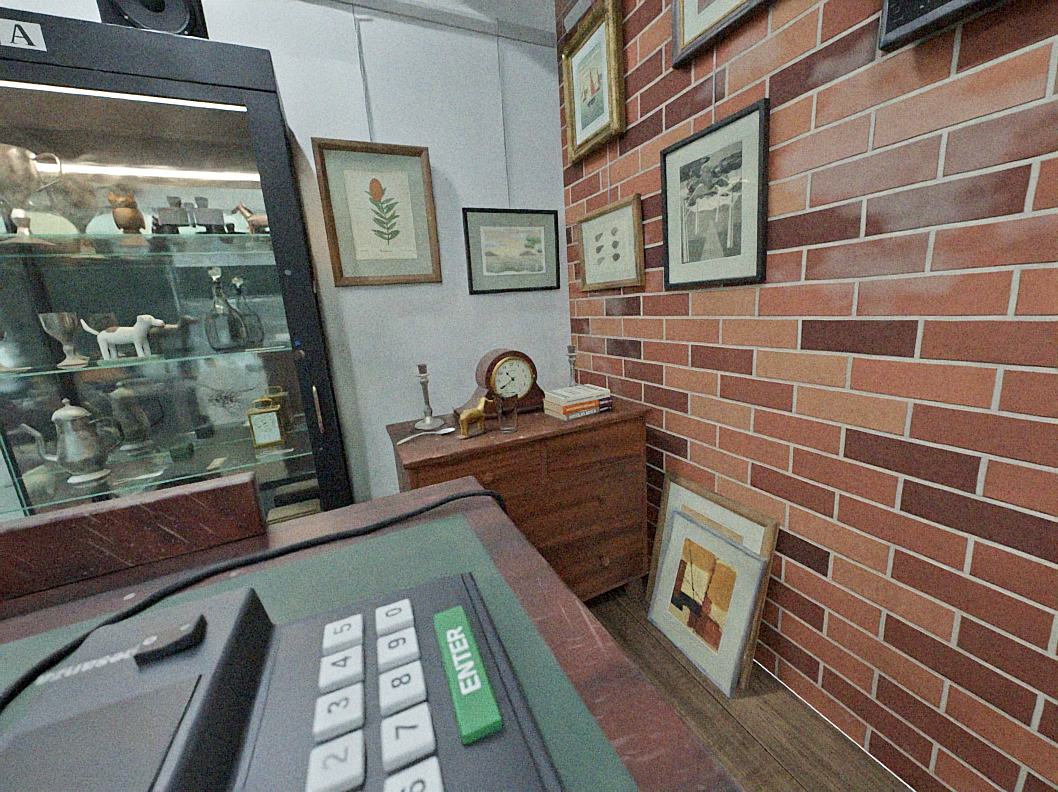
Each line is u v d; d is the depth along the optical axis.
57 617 0.299
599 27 1.476
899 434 0.882
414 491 0.464
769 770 1.023
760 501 1.218
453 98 1.654
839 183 0.912
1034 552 0.728
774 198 1.046
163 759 0.134
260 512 0.393
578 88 1.653
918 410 0.846
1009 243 0.699
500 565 0.321
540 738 0.164
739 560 1.243
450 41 1.616
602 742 0.188
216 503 0.372
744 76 1.068
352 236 1.561
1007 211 0.696
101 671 0.172
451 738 0.161
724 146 1.122
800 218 0.997
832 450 1.011
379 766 0.153
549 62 1.799
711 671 1.274
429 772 0.145
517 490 1.294
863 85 0.847
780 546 1.181
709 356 1.307
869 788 0.972
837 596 1.055
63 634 0.281
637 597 1.627
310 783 0.145
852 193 0.893
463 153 1.705
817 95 0.925
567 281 2.009
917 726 0.935
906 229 0.820
